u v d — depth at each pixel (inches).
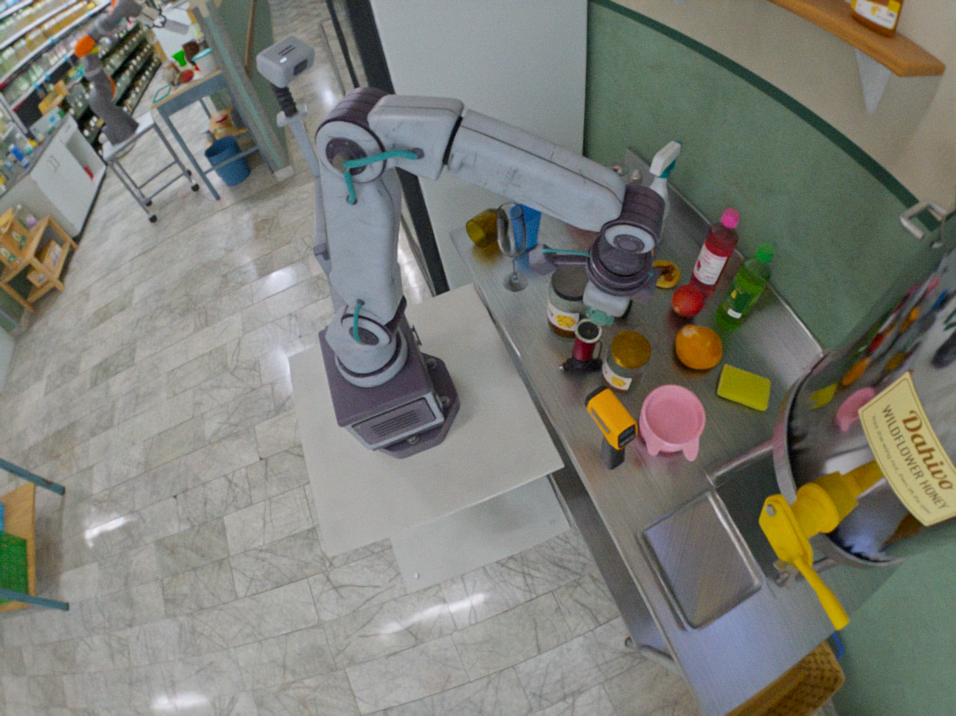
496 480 31.91
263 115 91.67
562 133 47.81
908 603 22.21
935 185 14.74
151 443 71.09
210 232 101.73
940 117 12.54
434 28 33.05
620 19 33.73
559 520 55.94
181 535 61.06
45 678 45.76
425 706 45.51
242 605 54.47
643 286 16.74
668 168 32.08
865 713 26.63
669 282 36.27
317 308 81.78
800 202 25.59
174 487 65.81
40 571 58.25
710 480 27.73
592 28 38.29
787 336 31.54
